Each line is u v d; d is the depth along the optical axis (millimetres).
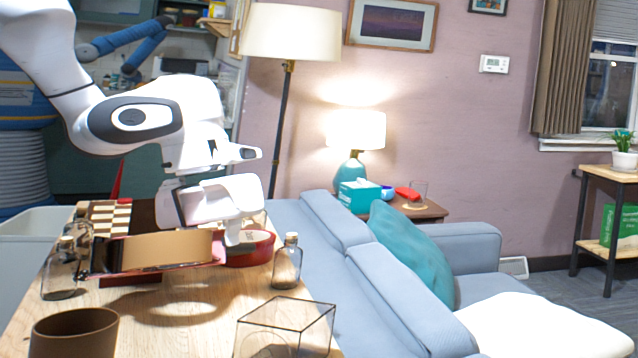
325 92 2646
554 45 3067
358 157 2569
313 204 1688
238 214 830
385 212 1858
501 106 3054
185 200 893
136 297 842
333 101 2664
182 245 772
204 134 886
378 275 1179
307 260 1318
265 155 2545
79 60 3204
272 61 2539
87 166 3705
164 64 3635
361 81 2717
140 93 860
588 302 2834
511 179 3103
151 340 726
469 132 2979
